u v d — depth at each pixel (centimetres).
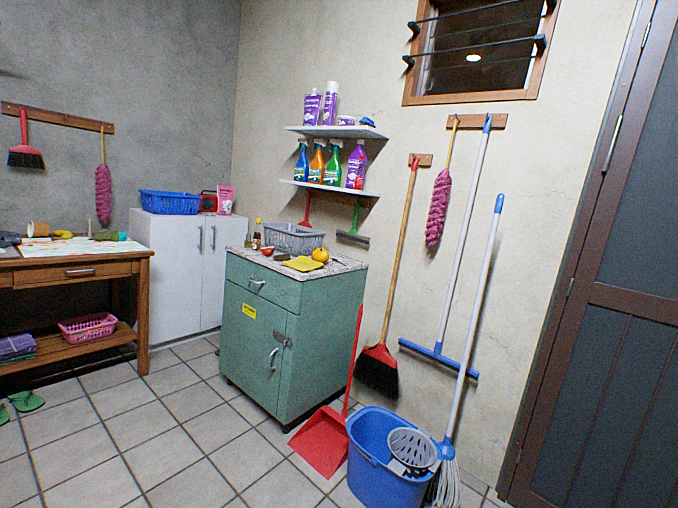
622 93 103.8
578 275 114.7
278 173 218.2
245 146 239.4
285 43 204.7
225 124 241.1
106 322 188.3
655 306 102.7
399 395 164.7
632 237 116.7
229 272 169.8
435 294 153.4
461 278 145.0
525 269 128.5
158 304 199.4
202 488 124.6
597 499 117.0
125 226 205.2
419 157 151.5
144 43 190.3
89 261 151.4
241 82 236.6
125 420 151.5
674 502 104.1
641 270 115.8
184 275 208.2
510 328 133.7
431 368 157.6
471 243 141.1
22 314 176.2
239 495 124.4
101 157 187.1
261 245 181.6
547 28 117.5
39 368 178.4
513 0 116.9
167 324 207.0
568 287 116.4
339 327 167.4
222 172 248.3
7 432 136.6
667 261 100.9
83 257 146.9
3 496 111.9
